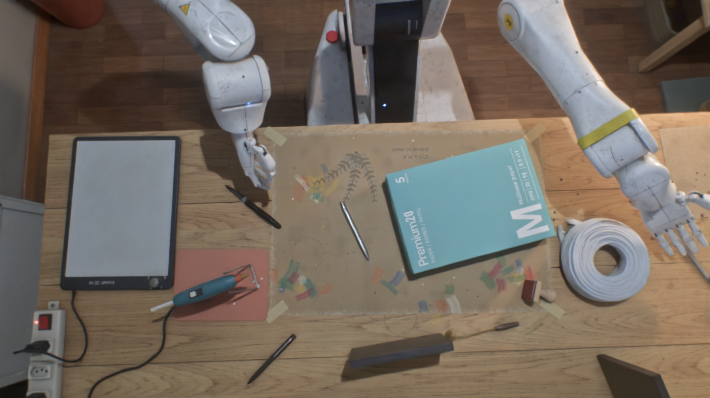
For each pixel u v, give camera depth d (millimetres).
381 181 1017
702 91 1808
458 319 971
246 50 718
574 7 1892
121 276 978
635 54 1859
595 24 1880
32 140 1757
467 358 959
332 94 1439
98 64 1859
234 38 708
